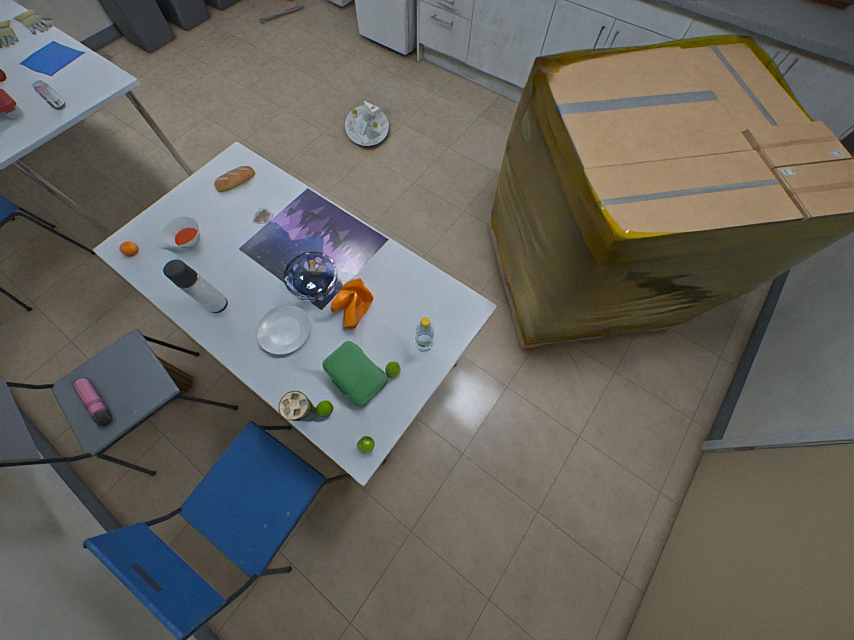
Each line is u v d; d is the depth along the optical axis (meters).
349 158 2.608
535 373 1.953
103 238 2.342
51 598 1.170
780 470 1.338
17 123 1.722
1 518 1.288
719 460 1.646
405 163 2.583
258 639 1.506
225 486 1.321
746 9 1.733
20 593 1.117
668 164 1.167
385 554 1.624
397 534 1.655
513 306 2.094
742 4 1.750
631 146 1.198
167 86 2.951
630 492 1.715
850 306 1.521
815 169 1.145
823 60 1.684
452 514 1.685
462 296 1.325
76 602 1.217
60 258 2.283
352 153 2.627
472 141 2.665
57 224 2.392
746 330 2.042
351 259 1.393
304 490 1.313
